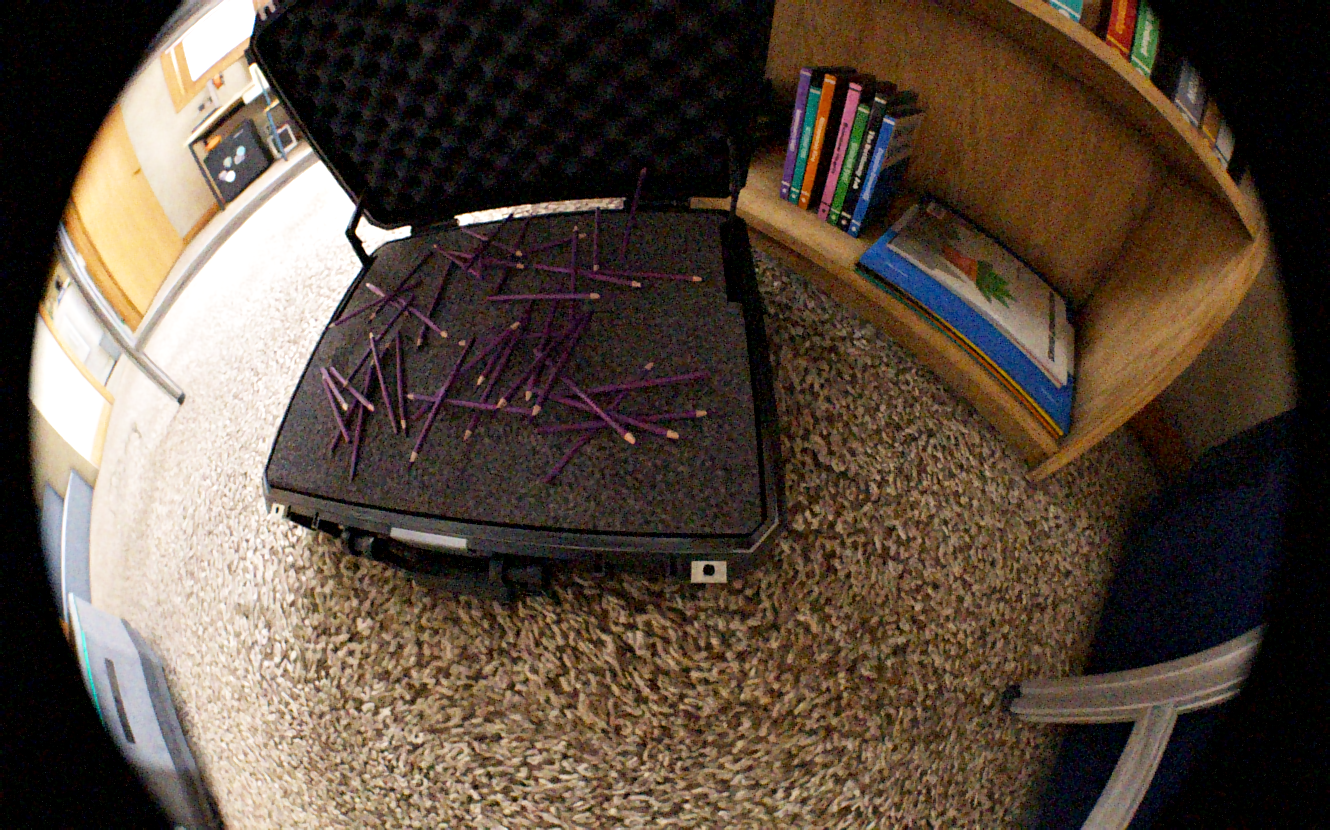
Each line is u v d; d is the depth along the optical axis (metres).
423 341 0.321
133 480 0.313
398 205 0.396
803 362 0.410
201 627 0.224
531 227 0.397
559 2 0.193
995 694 0.229
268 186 0.397
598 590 0.304
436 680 0.259
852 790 0.208
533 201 0.410
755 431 0.273
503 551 0.238
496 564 0.235
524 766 0.228
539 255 0.370
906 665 0.260
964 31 0.239
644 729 0.249
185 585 0.246
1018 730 0.201
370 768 0.202
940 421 0.373
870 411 0.380
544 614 0.294
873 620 0.283
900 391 0.392
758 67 0.245
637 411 0.281
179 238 1.091
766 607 0.295
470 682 0.261
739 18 0.209
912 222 0.411
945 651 0.261
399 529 0.242
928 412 0.379
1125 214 0.216
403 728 0.231
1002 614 0.268
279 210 0.817
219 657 0.213
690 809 0.212
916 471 0.347
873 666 0.263
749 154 0.343
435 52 0.211
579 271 0.341
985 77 0.274
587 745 0.241
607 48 0.238
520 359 0.306
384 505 0.247
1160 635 0.101
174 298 0.310
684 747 0.241
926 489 0.337
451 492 0.253
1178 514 0.155
